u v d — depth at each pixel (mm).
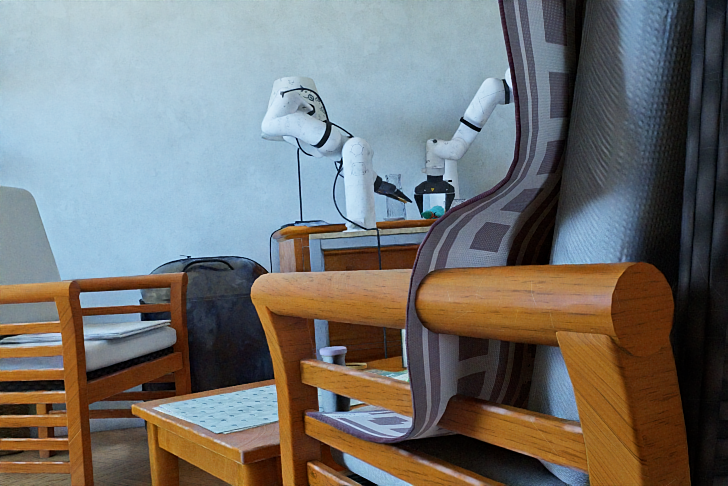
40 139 2630
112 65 2708
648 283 344
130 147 2715
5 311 1917
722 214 346
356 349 2502
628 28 400
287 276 721
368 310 547
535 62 430
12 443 1681
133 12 2735
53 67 2651
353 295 567
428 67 3054
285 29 2893
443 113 3065
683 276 368
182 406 1435
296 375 767
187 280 2265
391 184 2532
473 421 491
